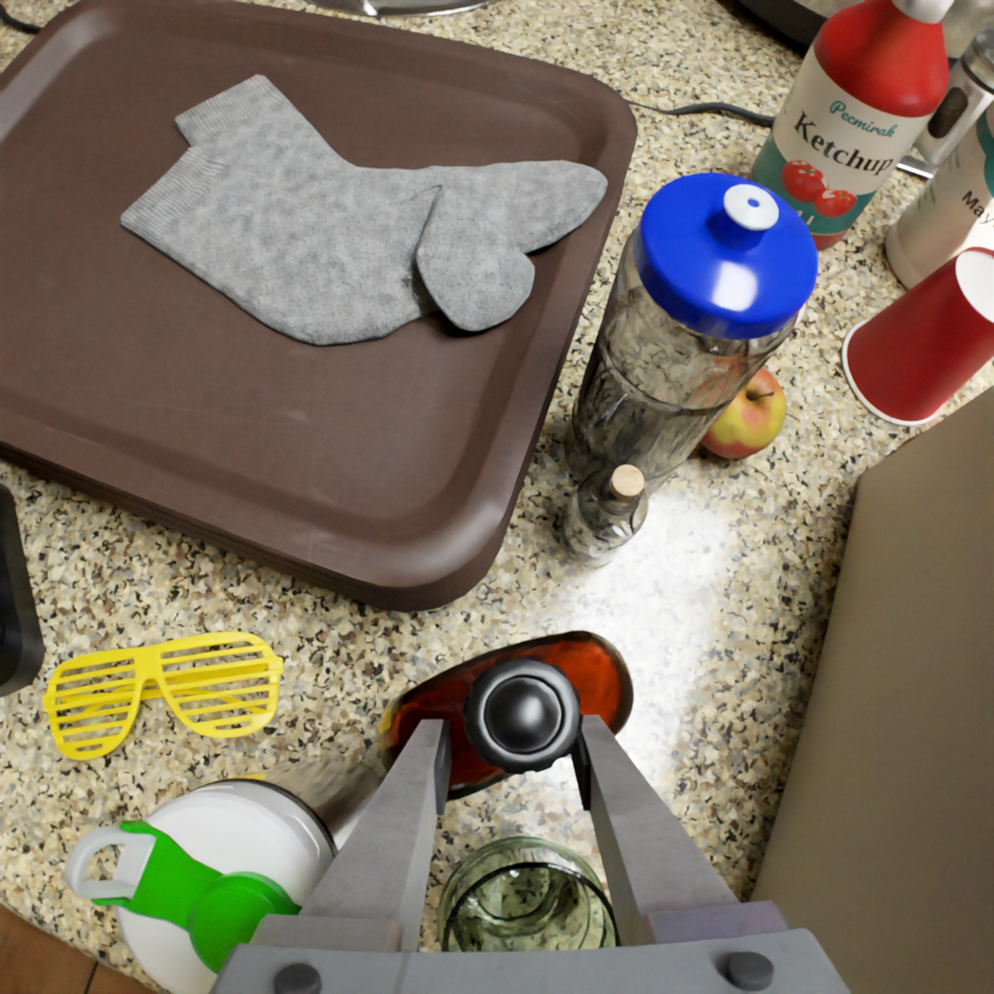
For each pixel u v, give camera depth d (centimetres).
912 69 33.2
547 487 42.0
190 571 39.5
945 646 27.2
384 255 35.8
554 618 39.6
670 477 42.5
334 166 38.5
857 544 39.8
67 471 32.1
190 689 36.7
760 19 57.9
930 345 38.0
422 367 35.4
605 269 47.2
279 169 38.3
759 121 52.2
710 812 36.5
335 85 41.8
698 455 43.1
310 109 41.0
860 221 50.1
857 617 36.5
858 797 29.2
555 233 36.4
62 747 34.1
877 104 35.1
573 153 40.5
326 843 18.9
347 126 40.6
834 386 45.2
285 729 37.0
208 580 39.4
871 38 33.3
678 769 37.2
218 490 31.2
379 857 12.6
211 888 15.7
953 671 26.0
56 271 36.7
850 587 38.7
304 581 39.6
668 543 41.2
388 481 33.4
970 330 35.4
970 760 22.7
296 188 37.9
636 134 39.2
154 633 38.2
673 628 39.6
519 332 35.5
